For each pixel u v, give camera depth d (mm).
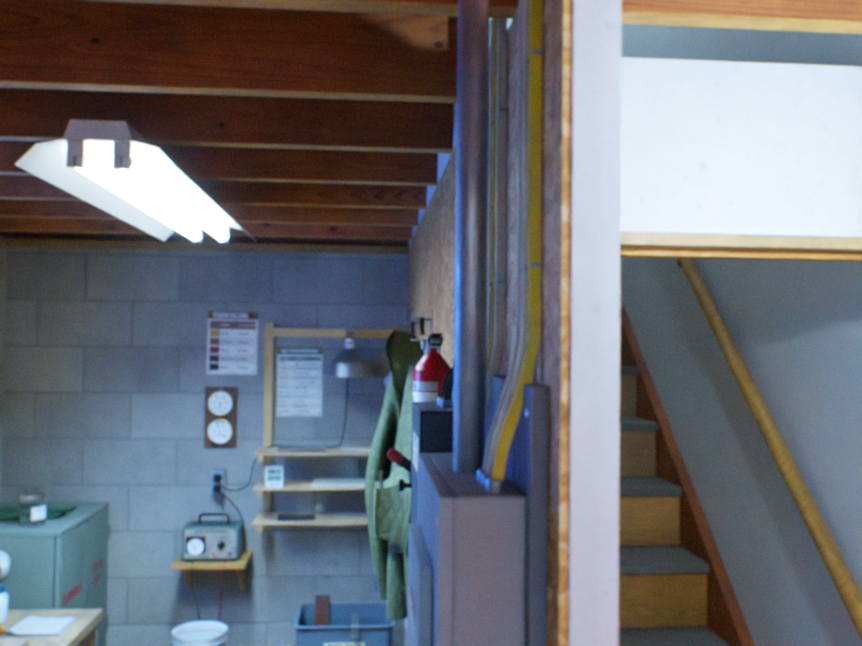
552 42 893
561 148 845
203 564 3467
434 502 952
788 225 1307
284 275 3759
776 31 2295
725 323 2595
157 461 3692
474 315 1064
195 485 3703
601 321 840
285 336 3706
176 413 3705
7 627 2826
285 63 1486
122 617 3663
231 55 1479
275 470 3523
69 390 3670
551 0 901
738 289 2508
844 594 1808
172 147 2266
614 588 834
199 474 3706
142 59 1466
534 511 880
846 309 1943
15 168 2231
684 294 2932
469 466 1058
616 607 834
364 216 3116
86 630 2859
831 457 1997
